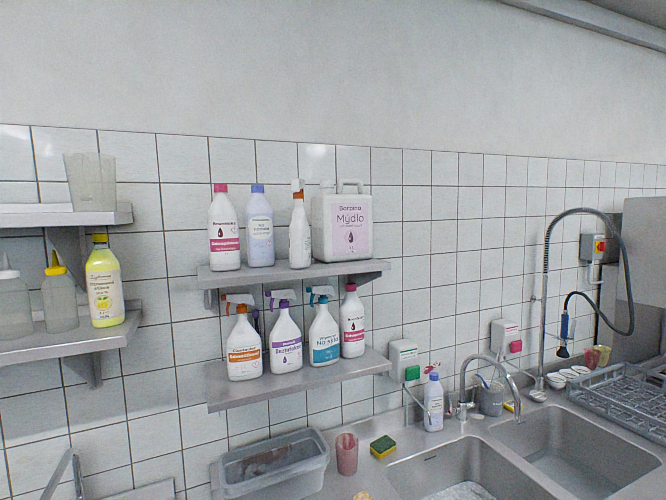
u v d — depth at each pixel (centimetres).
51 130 90.0
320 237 106.6
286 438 119.9
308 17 114.9
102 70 93.6
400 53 130.3
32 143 88.8
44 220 71.5
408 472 128.8
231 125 108.4
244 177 111.0
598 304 198.3
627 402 159.6
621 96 188.6
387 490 113.4
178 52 100.5
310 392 128.5
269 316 119.1
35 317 92.0
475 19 143.0
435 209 143.7
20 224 70.0
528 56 157.3
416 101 135.3
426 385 143.2
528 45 156.6
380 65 127.4
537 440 158.3
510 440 150.9
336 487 115.2
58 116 90.8
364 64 124.8
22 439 94.1
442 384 155.2
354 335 112.3
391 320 140.2
